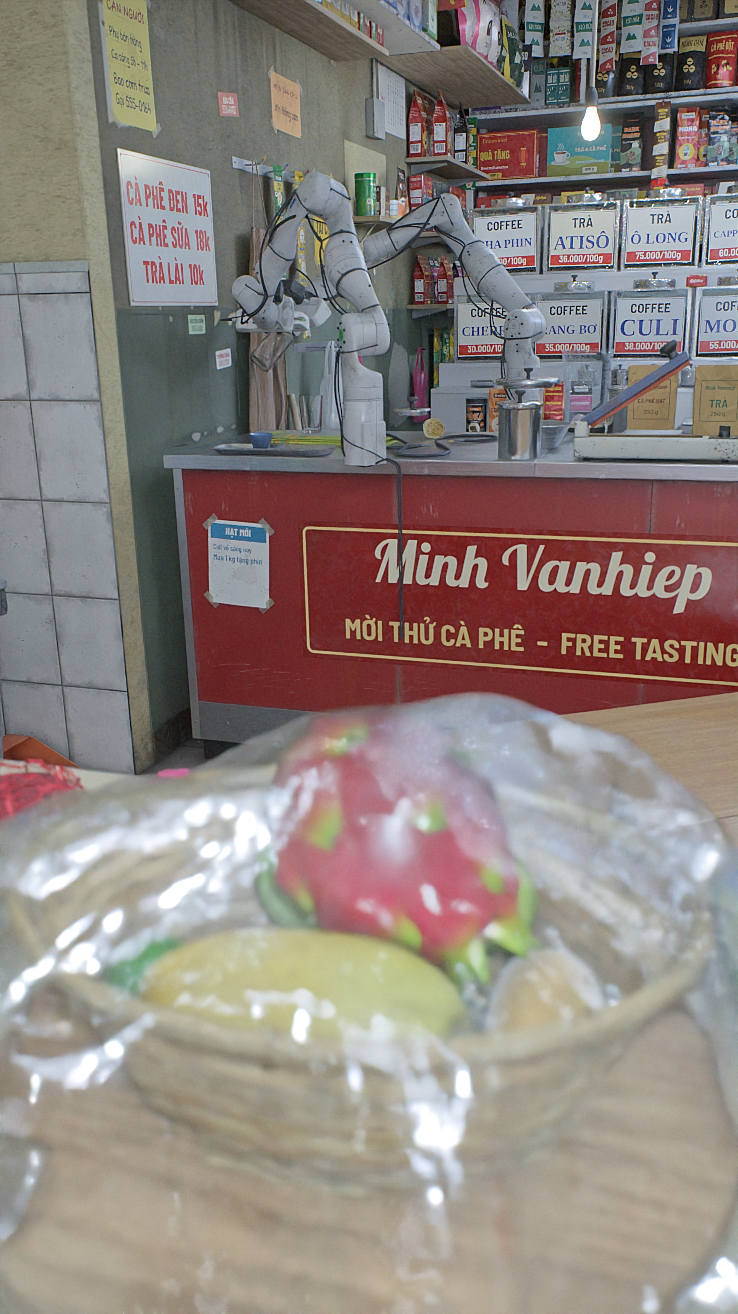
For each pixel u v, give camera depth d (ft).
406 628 9.175
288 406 12.584
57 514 9.403
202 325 10.486
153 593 9.990
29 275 8.843
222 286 10.844
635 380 9.102
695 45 17.243
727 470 7.936
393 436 9.659
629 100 17.655
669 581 8.386
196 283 10.306
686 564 8.310
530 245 14.774
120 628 9.535
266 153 11.569
